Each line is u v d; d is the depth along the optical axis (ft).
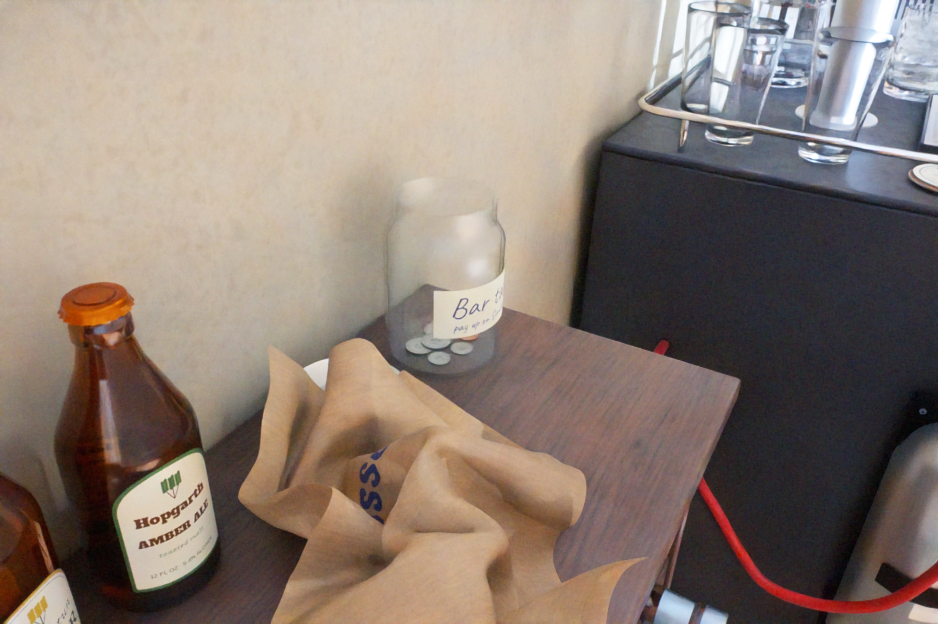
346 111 1.872
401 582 1.182
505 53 2.513
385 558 1.330
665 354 3.674
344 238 2.011
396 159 2.123
